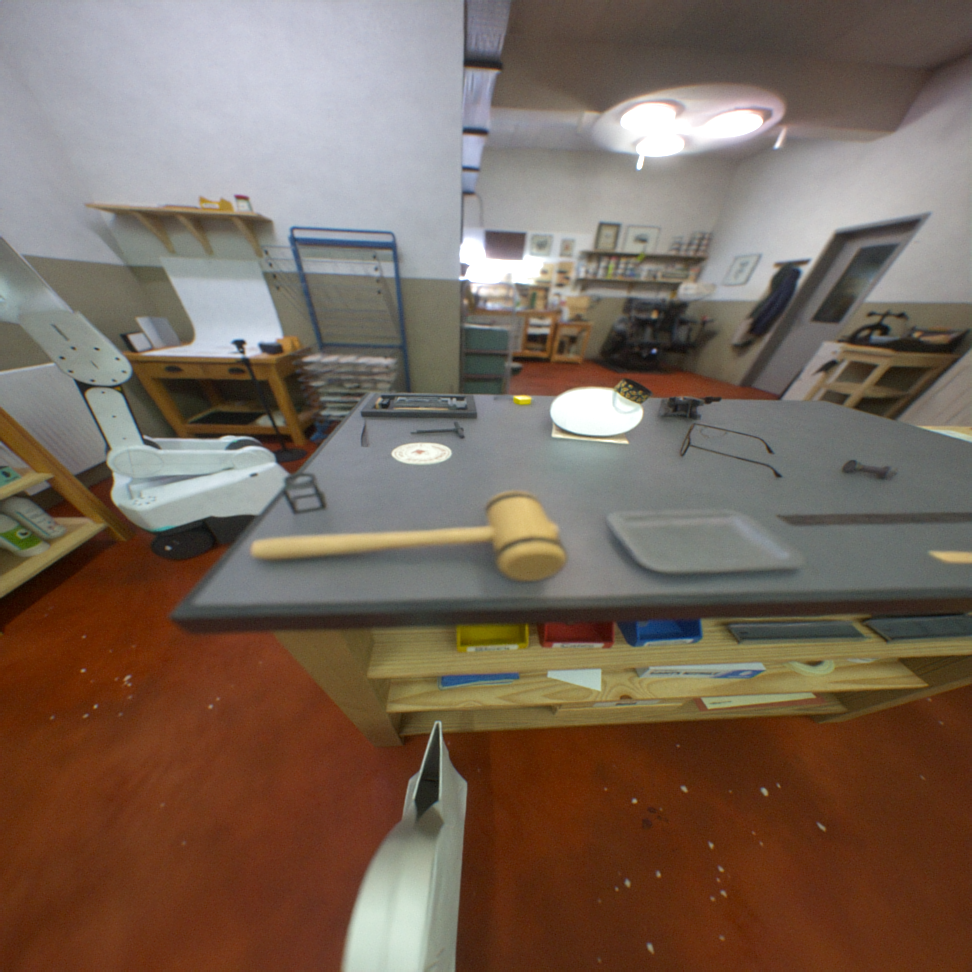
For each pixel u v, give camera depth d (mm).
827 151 3711
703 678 703
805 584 322
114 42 1536
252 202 1940
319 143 1791
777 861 693
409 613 283
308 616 278
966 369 2467
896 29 2495
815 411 878
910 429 769
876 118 3074
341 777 788
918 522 423
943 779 825
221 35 1538
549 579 316
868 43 2629
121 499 1283
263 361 2005
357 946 270
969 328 2698
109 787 758
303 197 1937
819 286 3966
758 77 2866
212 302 2268
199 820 716
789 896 652
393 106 1713
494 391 3166
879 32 2522
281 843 691
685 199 5094
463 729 782
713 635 567
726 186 5013
